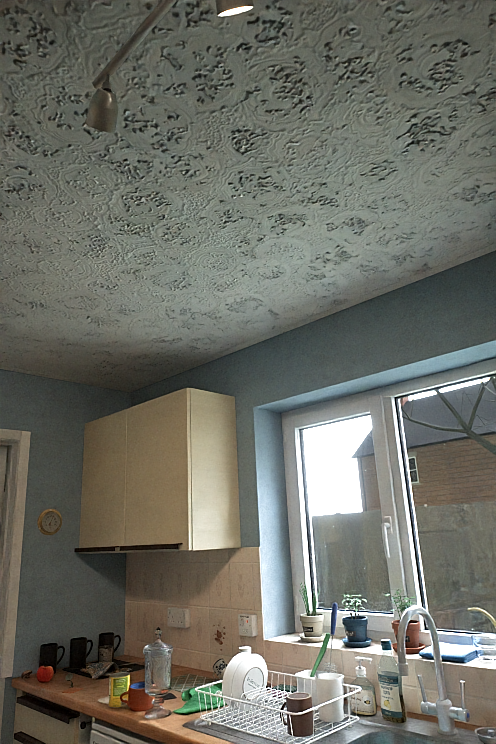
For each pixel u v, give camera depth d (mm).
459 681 1684
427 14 1000
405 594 2058
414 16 1002
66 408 3042
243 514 2491
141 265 1852
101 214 1556
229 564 2486
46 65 1068
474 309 1875
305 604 2238
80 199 1484
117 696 1982
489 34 1046
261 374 2572
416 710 1763
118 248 1739
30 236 1649
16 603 2593
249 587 2374
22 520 2707
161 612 2771
